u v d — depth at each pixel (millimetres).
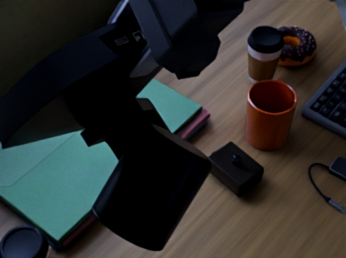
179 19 418
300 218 881
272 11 1234
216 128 1007
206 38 446
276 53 1007
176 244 852
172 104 997
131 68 499
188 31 420
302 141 985
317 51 1144
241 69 1110
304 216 883
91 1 1215
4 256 721
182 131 971
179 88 1076
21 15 1081
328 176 934
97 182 885
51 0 1122
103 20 1278
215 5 413
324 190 916
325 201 901
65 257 839
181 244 852
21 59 1139
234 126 1010
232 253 841
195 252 842
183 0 410
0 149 931
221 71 1106
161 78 1094
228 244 851
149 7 438
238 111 1034
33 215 845
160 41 435
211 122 1017
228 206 896
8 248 731
